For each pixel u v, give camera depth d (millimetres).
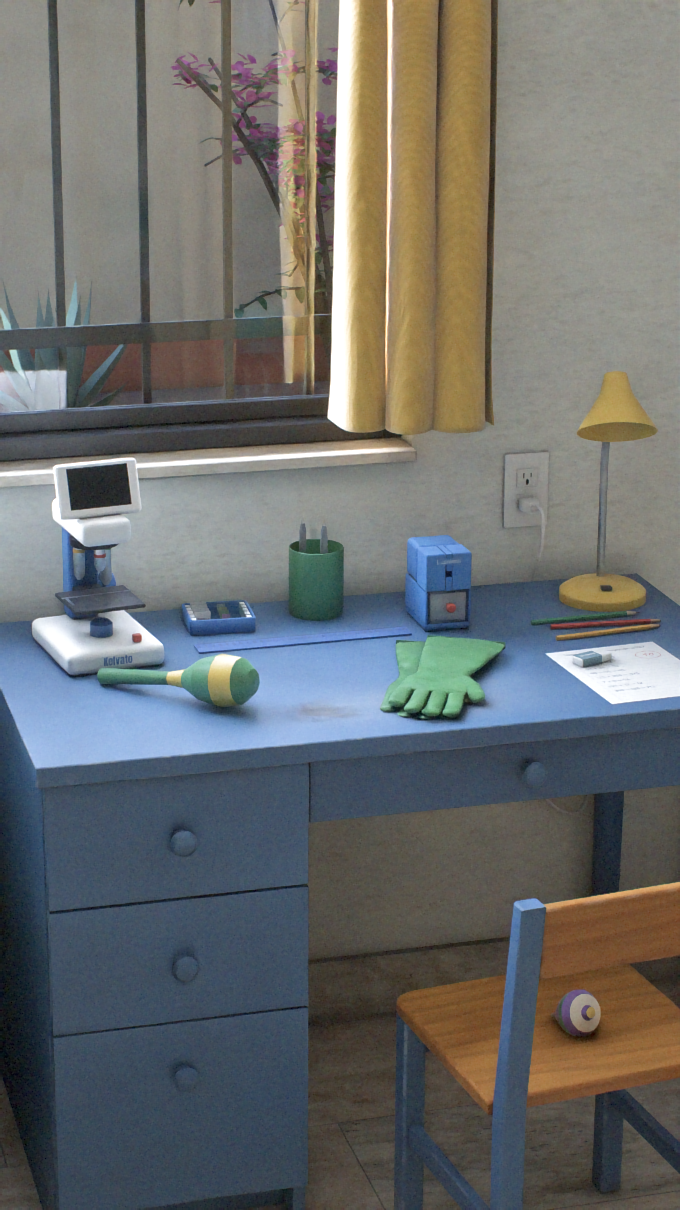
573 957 2898
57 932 3118
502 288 3648
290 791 3146
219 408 3678
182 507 3616
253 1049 3242
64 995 3146
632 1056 3094
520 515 3757
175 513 3616
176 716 3208
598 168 3633
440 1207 3392
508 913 3964
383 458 3645
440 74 3418
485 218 3470
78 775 3050
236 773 3119
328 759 3134
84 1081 3190
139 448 3619
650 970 4049
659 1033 3153
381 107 3402
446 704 3227
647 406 3767
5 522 3551
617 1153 3416
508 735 3192
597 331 3709
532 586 3754
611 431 3583
